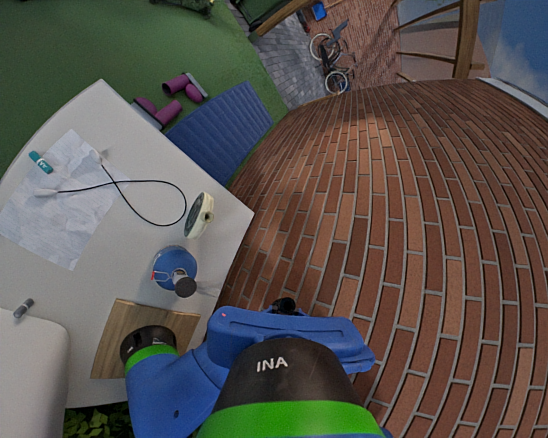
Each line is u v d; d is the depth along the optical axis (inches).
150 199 8.66
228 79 32.05
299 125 44.04
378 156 19.92
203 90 25.76
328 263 16.05
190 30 14.88
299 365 2.08
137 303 7.49
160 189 9.31
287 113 64.52
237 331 3.98
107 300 5.31
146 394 2.79
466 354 4.02
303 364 2.12
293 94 67.45
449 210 10.56
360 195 18.32
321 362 2.26
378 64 82.16
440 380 4.15
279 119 60.36
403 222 13.47
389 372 6.97
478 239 7.51
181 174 10.79
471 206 8.91
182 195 11.25
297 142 36.45
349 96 41.48
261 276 19.79
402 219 13.80
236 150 42.28
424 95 21.36
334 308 13.03
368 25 49.84
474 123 10.95
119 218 6.56
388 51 65.13
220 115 33.72
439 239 10.24
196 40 17.94
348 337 4.50
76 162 3.19
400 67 73.75
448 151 12.91
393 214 14.56
